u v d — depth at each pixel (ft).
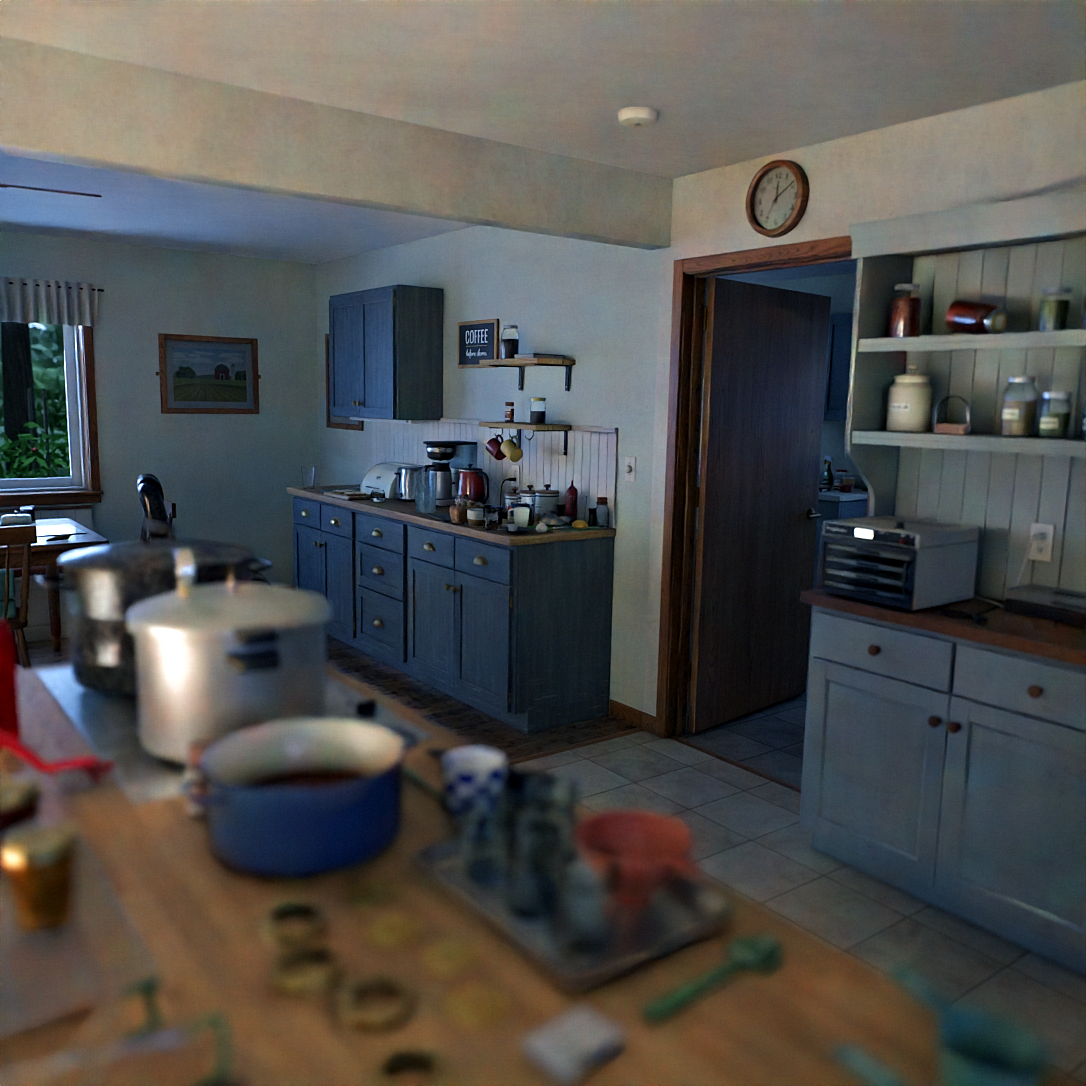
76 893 3.761
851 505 21.022
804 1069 2.855
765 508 14.893
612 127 10.787
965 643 8.856
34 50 8.516
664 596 13.903
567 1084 2.761
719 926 3.623
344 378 19.658
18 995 3.124
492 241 16.821
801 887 9.906
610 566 14.796
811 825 10.370
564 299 15.326
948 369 10.136
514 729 14.434
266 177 9.887
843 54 8.384
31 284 19.066
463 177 11.259
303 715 5.166
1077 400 9.121
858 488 22.628
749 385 14.191
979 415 9.902
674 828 3.874
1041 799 8.330
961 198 9.936
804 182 11.397
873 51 8.297
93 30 8.195
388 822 4.087
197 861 4.037
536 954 3.279
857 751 9.826
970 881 8.943
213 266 21.367
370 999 3.142
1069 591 9.097
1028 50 8.198
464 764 4.527
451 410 18.348
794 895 9.742
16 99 8.484
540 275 15.784
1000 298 9.635
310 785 4.470
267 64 8.953
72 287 19.532
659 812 11.636
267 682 4.964
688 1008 3.130
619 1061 2.873
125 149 9.062
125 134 9.045
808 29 7.840
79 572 5.940
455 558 14.918
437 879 3.795
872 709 9.643
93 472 20.400
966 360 9.969
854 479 22.280
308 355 22.965
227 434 22.054
